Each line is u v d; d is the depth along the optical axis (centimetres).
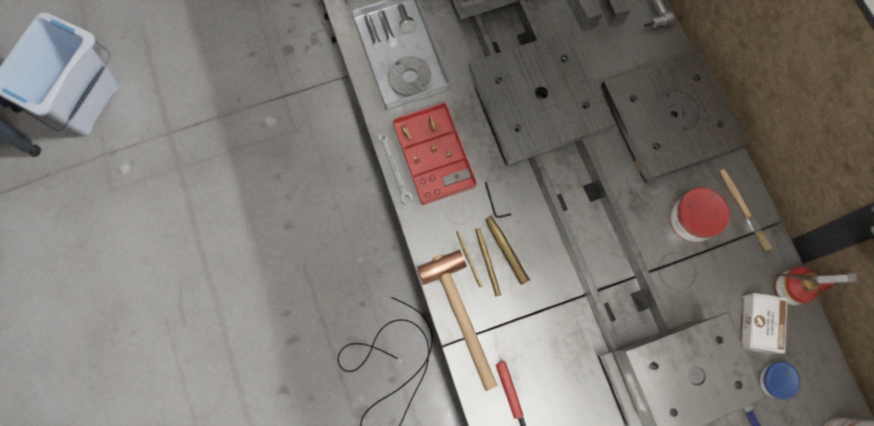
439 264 124.9
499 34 144.8
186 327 205.1
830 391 120.1
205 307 207.0
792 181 127.2
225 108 228.2
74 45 214.7
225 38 236.9
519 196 133.2
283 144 223.7
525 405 120.8
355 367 200.6
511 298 126.8
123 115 228.2
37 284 209.9
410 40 144.3
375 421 195.7
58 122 219.9
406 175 135.0
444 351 124.0
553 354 123.5
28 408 197.5
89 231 215.3
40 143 225.6
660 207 132.0
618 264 128.6
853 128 104.7
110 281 210.0
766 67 123.6
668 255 129.0
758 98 129.7
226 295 208.1
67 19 241.4
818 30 105.3
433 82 141.0
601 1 145.0
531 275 128.1
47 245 214.0
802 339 123.3
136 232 214.9
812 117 114.7
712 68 143.0
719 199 125.2
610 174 134.3
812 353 122.4
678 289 126.9
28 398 198.5
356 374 200.0
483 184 134.1
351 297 207.2
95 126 227.1
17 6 244.1
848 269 117.3
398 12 146.5
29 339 204.3
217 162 222.1
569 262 128.8
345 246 212.3
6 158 224.1
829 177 115.2
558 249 129.7
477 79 133.0
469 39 144.6
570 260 128.9
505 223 131.5
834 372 121.2
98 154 223.8
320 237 213.4
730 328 102.5
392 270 209.6
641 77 135.6
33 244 214.2
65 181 220.9
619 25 145.1
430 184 133.9
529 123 129.8
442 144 136.6
